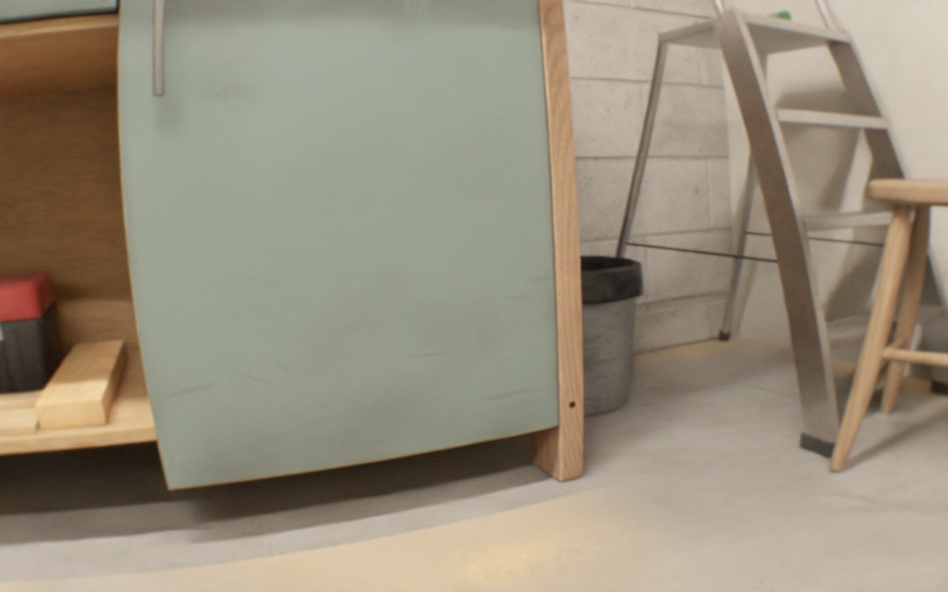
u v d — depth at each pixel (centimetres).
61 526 83.4
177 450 78.1
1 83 92.6
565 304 96.0
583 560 76.5
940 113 115.6
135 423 80.5
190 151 75.5
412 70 84.3
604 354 126.0
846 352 145.9
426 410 89.9
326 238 82.7
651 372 153.9
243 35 76.1
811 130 148.7
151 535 83.4
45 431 76.1
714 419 120.4
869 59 129.5
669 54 165.5
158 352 76.4
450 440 91.6
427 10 84.1
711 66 170.8
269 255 80.3
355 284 84.6
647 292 169.8
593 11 156.1
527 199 92.1
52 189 115.2
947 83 112.6
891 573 62.2
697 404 129.5
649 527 83.1
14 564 71.0
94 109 116.6
